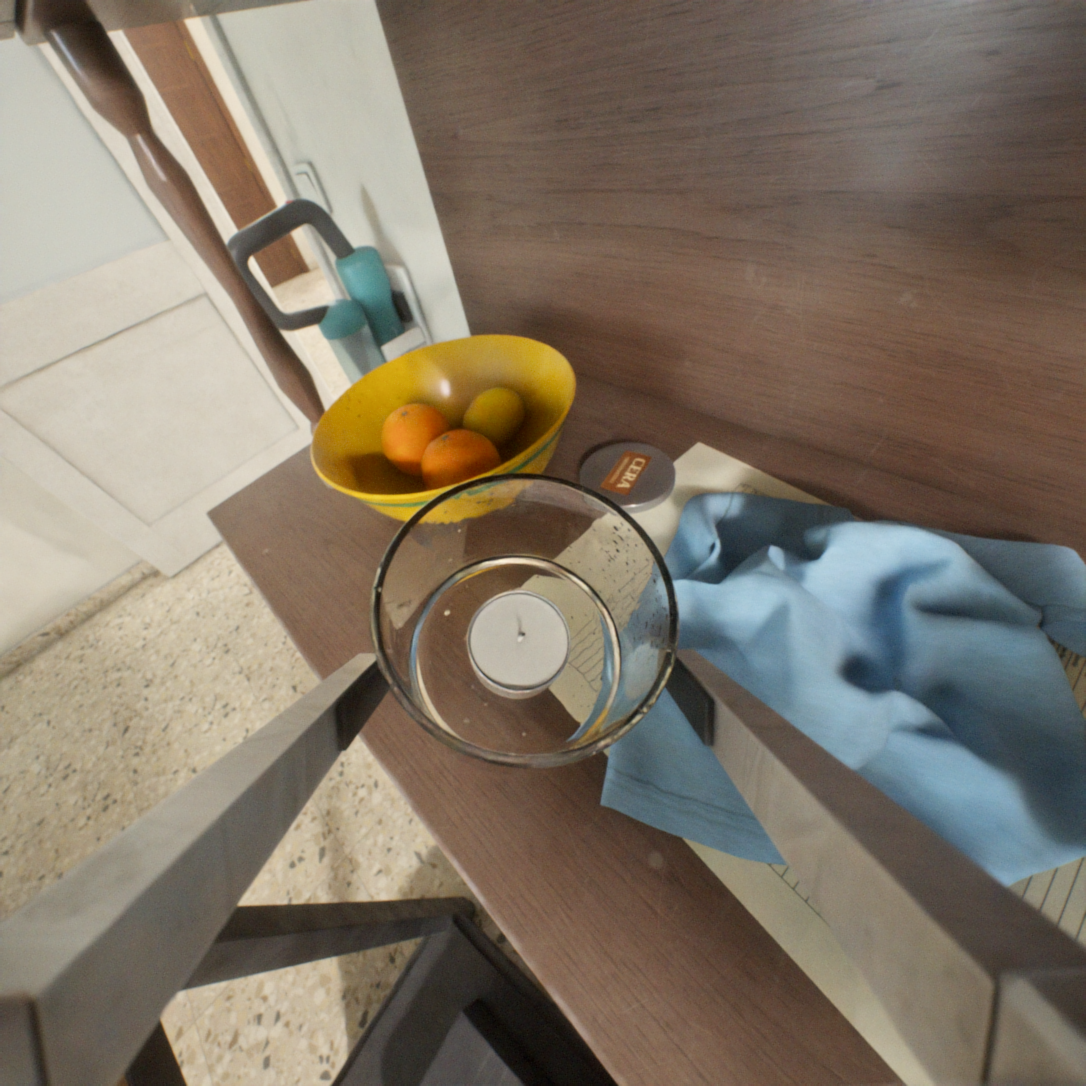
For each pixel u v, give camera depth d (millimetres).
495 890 237
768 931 206
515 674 152
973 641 254
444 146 482
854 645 278
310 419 529
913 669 257
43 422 1306
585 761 273
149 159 332
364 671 116
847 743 227
